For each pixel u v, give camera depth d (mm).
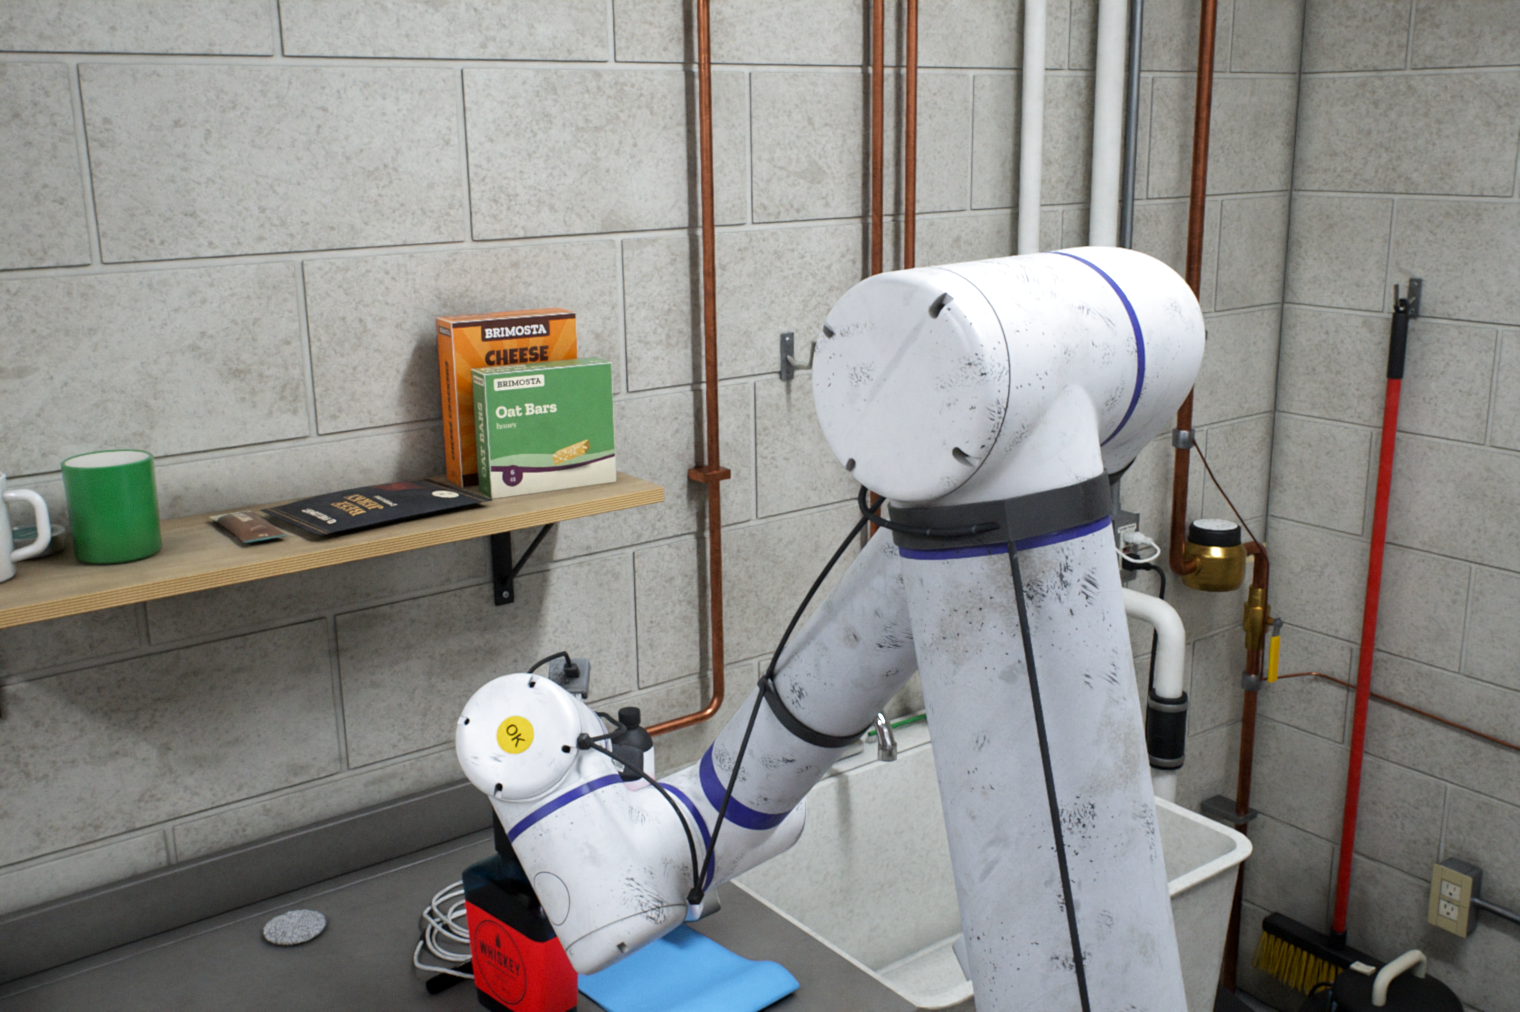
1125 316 801
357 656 1716
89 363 1477
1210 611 2754
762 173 1936
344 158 1595
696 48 1837
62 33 1406
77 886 1570
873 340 750
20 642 1488
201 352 1542
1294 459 2736
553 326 1685
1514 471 2409
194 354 1538
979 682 766
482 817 1839
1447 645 2553
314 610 1673
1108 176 2249
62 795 1542
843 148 2010
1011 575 752
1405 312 2472
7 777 1505
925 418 736
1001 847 776
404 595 1742
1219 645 2793
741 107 1895
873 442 763
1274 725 2867
